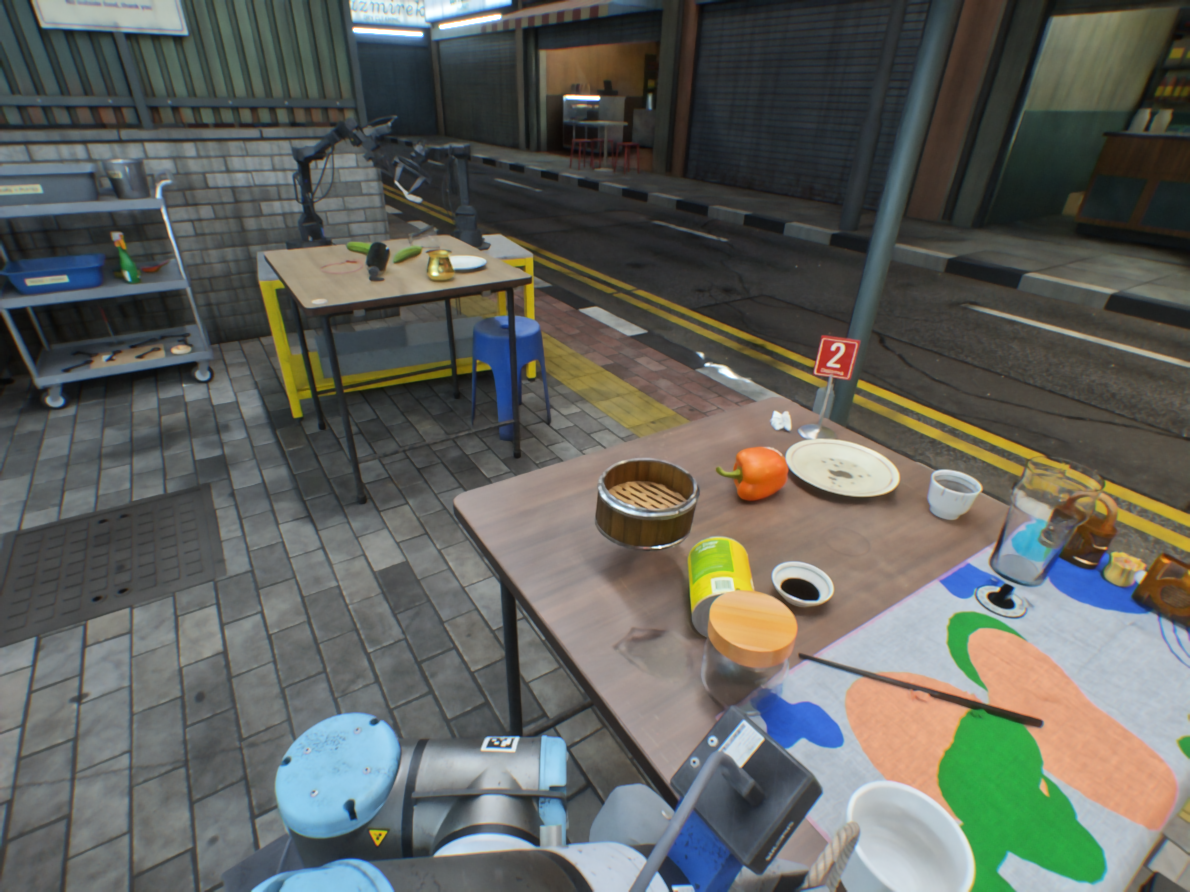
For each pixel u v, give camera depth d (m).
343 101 3.420
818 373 1.099
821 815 0.543
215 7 2.979
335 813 0.429
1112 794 0.563
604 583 0.796
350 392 3.015
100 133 2.863
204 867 1.177
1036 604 0.770
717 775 0.244
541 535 0.879
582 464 1.049
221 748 1.387
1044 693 0.659
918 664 0.690
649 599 0.772
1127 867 0.517
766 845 0.226
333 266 2.167
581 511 0.931
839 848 0.363
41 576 1.860
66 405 2.799
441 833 0.437
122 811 1.263
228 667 1.583
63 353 2.980
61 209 2.477
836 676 0.674
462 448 2.568
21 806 1.268
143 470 2.372
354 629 1.702
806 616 0.752
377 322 3.915
